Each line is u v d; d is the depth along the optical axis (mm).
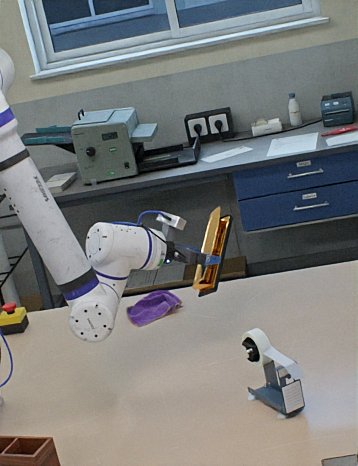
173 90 4818
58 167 4920
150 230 2331
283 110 4797
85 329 2179
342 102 4502
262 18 4770
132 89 4836
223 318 2692
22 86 4884
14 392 2517
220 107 4822
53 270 2174
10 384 2569
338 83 4730
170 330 2689
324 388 2199
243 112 4819
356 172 4214
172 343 2604
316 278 2828
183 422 2184
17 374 2621
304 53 4700
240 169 4241
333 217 4308
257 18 4772
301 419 2090
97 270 2298
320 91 4751
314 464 1917
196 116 4722
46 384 2523
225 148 4564
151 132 4413
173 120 4865
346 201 4259
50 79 4859
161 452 2080
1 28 4801
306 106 4780
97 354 2637
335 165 4213
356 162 4200
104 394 2399
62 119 4918
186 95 4819
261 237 5016
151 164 4403
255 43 4707
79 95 4871
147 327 2742
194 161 4380
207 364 2439
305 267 5032
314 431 2033
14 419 2371
